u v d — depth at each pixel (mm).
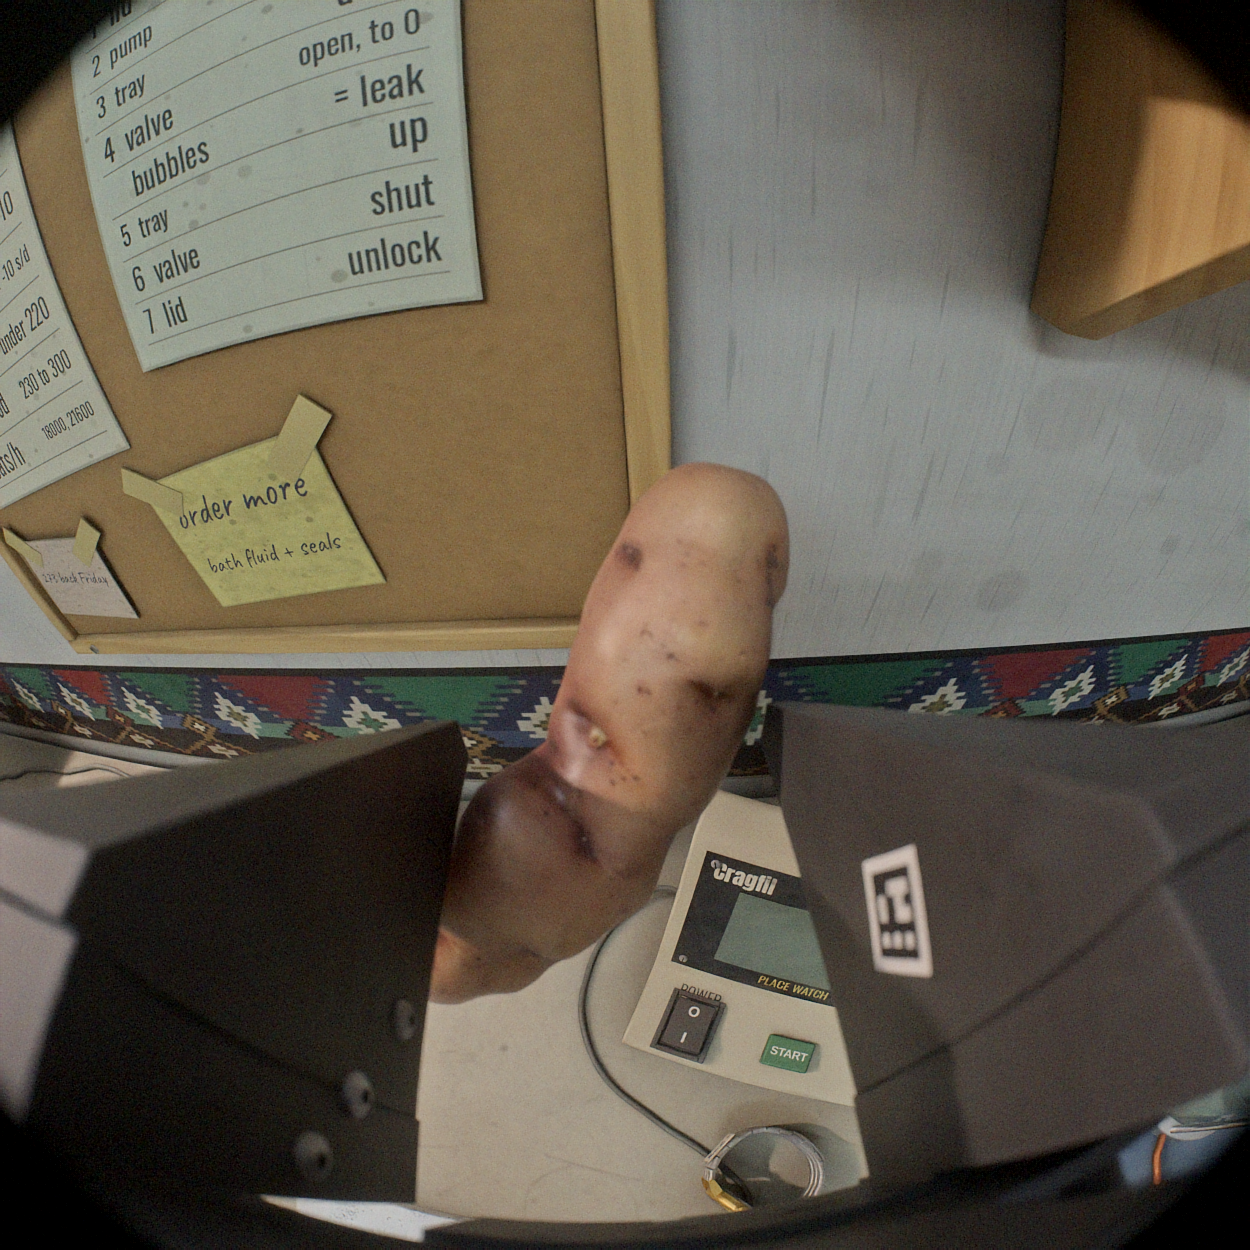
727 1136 221
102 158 77
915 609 249
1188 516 194
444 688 296
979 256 130
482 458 182
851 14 80
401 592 228
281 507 190
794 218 130
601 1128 236
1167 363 140
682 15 86
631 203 117
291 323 137
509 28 83
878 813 60
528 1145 227
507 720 318
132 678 304
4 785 368
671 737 94
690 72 99
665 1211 196
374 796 66
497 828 92
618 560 103
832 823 75
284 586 221
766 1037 240
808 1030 239
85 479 171
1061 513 202
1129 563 221
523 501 195
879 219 127
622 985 299
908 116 101
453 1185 204
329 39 75
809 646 269
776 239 135
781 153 116
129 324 124
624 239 125
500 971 95
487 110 100
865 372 166
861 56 90
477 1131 232
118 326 126
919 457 189
